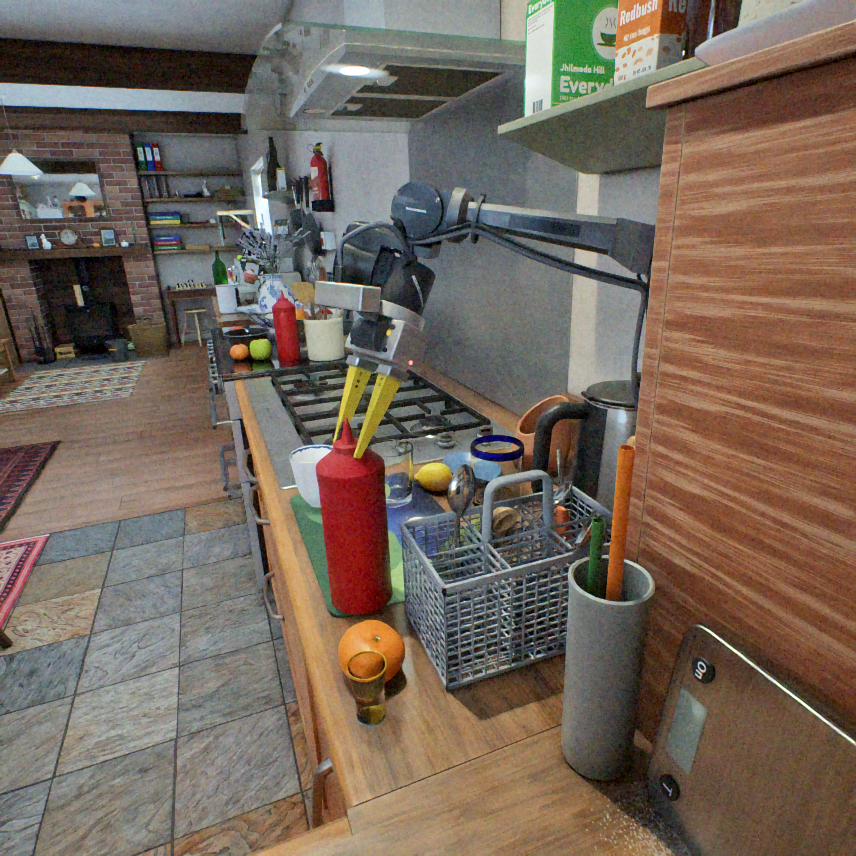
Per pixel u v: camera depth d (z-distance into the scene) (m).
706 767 0.399
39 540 2.665
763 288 0.332
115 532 2.723
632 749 0.497
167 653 1.923
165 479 3.294
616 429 0.737
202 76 3.755
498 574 0.543
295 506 0.949
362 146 2.212
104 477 3.351
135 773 1.497
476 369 1.547
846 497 0.306
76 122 5.213
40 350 6.435
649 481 0.450
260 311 2.619
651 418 0.437
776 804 0.351
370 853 0.422
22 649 1.967
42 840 1.339
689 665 0.411
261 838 1.326
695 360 0.388
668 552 0.442
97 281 6.937
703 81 0.339
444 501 0.957
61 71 3.480
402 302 0.615
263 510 1.791
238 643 1.958
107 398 4.976
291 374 1.782
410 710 0.546
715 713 0.391
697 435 0.396
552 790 0.464
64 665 1.886
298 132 3.343
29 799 1.438
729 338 0.359
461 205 0.577
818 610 0.331
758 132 0.320
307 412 1.509
